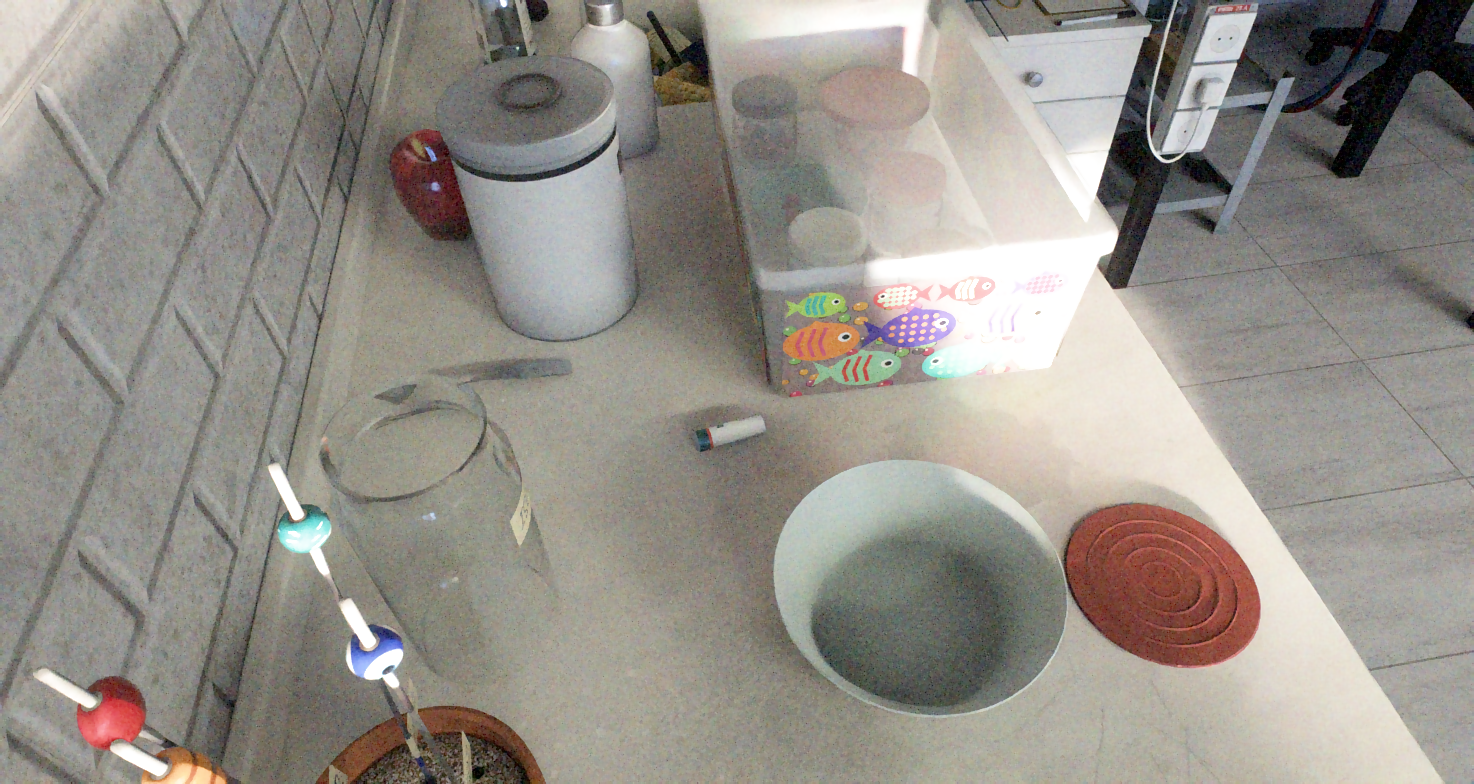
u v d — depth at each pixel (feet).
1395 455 5.623
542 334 2.254
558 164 1.914
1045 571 1.610
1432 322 6.402
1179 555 1.794
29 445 1.136
